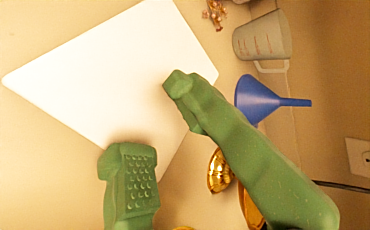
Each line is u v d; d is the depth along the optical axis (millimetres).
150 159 106
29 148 101
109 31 131
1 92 96
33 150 102
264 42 399
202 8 262
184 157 194
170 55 177
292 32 374
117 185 84
